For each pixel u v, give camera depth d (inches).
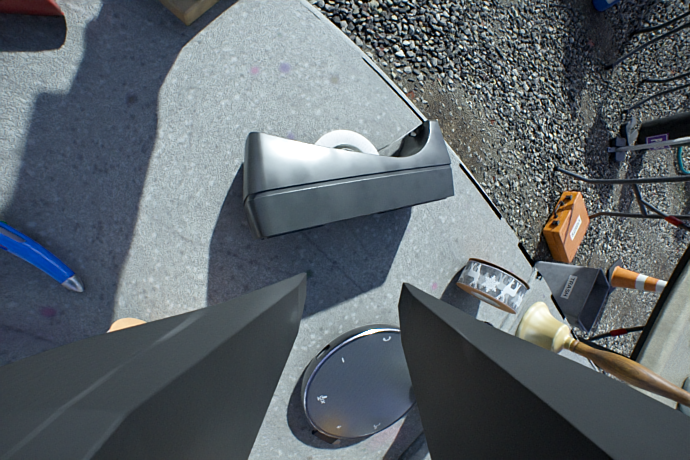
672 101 83.71
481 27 47.21
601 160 69.54
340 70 8.95
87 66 6.21
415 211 10.55
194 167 7.74
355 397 9.32
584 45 61.72
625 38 68.40
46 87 5.98
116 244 7.07
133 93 6.75
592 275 44.73
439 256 11.19
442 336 2.38
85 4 6.09
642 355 27.30
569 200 57.65
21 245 5.81
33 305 6.35
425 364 2.66
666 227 95.97
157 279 7.63
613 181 47.85
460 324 2.30
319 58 8.65
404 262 10.61
